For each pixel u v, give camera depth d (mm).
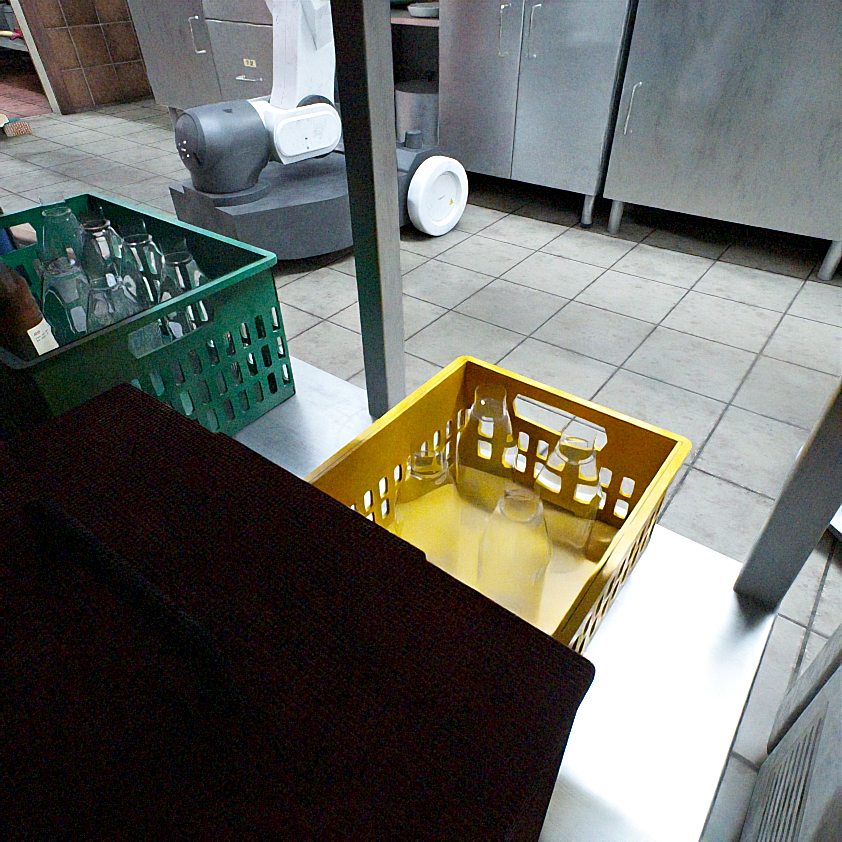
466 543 581
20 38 3116
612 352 1201
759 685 669
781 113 1288
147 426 320
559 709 200
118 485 286
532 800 193
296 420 742
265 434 722
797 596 757
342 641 220
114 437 314
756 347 1205
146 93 3116
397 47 2374
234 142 1362
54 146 2439
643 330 1265
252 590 238
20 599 238
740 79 1301
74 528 220
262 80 2134
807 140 1285
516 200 1900
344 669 212
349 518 267
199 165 1366
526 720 198
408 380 1137
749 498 887
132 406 334
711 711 459
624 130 1450
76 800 183
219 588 239
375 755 190
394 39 2346
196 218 1491
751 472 929
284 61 1447
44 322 728
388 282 625
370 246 597
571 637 364
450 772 186
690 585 546
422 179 1552
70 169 2201
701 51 1317
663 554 573
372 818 177
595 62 1452
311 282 1470
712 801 413
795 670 683
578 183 1623
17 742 196
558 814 407
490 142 1719
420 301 1385
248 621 228
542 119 1596
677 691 471
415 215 1599
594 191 1609
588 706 462
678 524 849
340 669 212
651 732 447
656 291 1401
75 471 294
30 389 524
